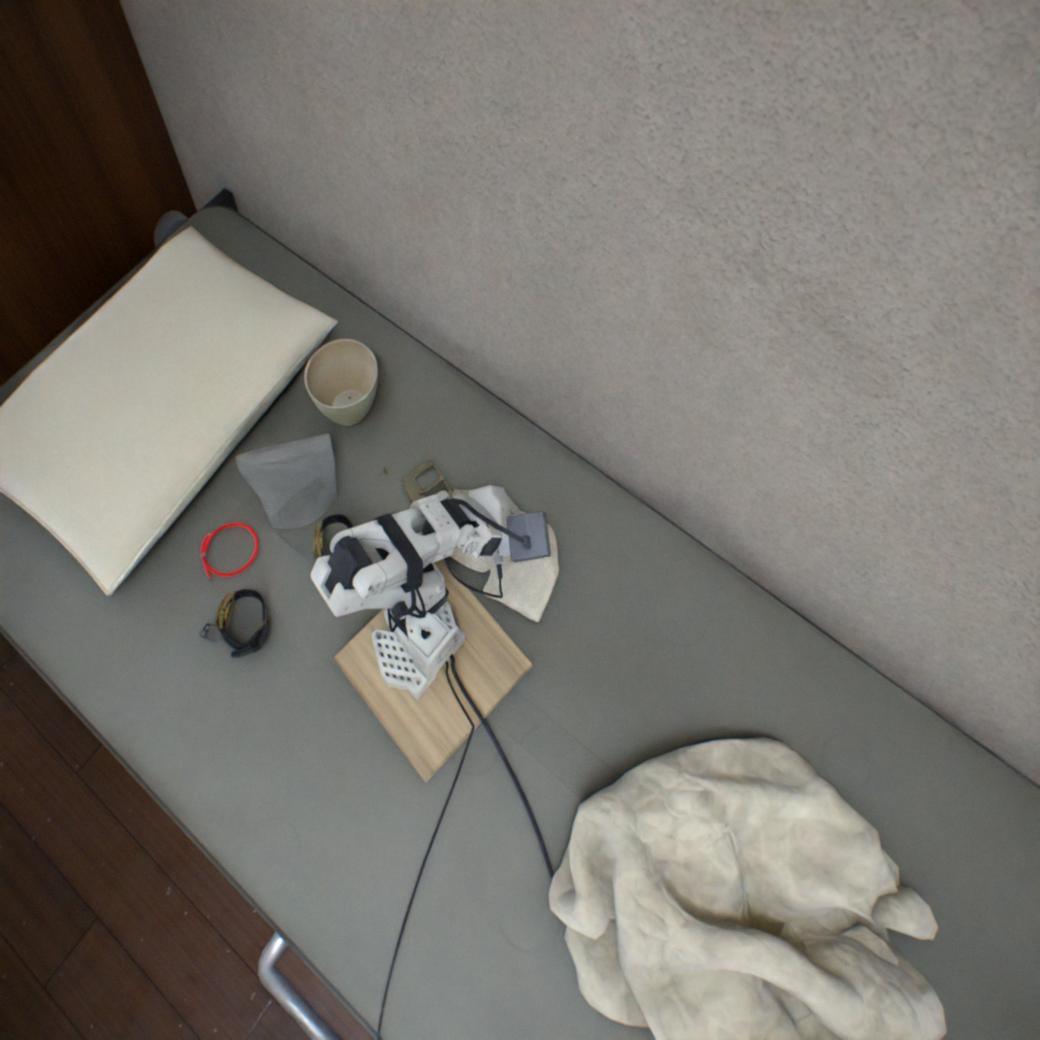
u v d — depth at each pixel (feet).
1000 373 2.097
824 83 1.908
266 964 2.761
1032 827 2.761
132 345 3.255
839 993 2.232
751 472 3.027
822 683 2.978
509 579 3.110
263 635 2.967
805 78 1.930
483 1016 2.488
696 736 2.878
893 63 1.782
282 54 3.238
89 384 3.152
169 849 4.695
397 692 2.896
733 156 2.198
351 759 2.832
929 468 2.455
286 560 3.172
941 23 1.674
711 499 3.308
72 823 4.753
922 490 2.531
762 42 1.941
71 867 4.645
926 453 2.426
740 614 3.099
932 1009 2.365
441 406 3.516
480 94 2.669
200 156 4.313
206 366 3.182
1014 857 2.713
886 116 1.865
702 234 2.445
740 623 3.081
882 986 2.316
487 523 2.583
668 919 2.237
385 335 3.699
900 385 2.328
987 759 2.870
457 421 3.482
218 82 3.700
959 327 2.089
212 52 3.567
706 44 2.038
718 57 2.039
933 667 3.066
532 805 2.764
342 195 3.638
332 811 2.754
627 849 2.312
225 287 3.391
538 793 2.782
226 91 3.705
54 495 2.990
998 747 3.123
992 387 2.139
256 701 2.924
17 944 4.467
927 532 2.633
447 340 3.873
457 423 3.477
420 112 2.923
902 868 2.686
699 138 2.231
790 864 2.430
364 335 3.695
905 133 1.862
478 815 2.748
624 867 2.292
